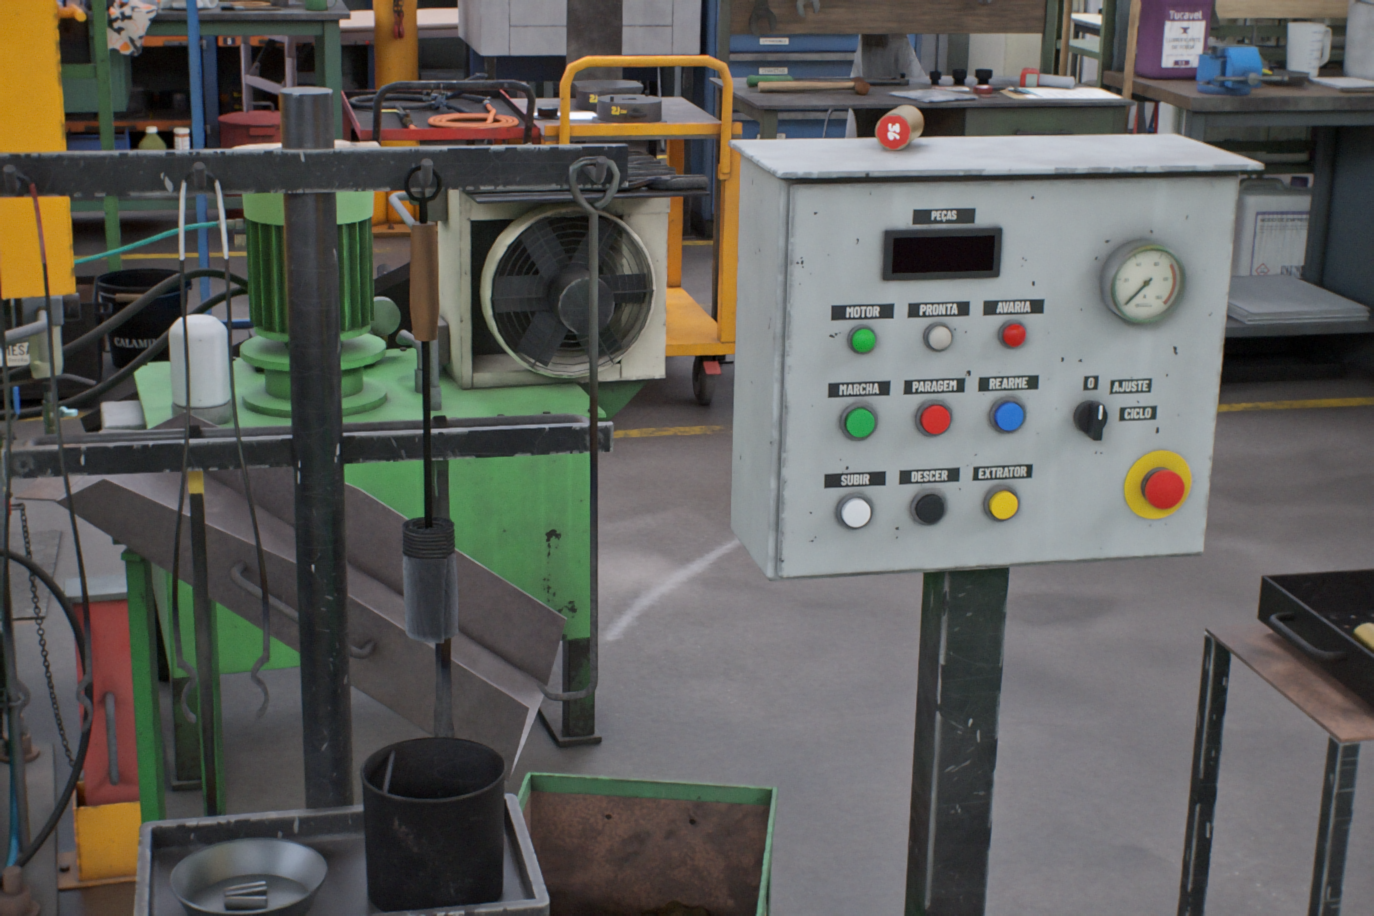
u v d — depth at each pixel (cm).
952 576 212.7
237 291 370.3
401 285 408.2
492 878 201.5
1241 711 400.4
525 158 199.3
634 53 807.1
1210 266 203.7
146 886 198.8
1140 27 631.0
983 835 222.4
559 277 365.9
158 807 269.4
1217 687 250.5
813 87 595.8
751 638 430.9
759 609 446.7
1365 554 488.1
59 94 261.8
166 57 1065.3
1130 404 206.1
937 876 222.6
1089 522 208.9
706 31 813.2
